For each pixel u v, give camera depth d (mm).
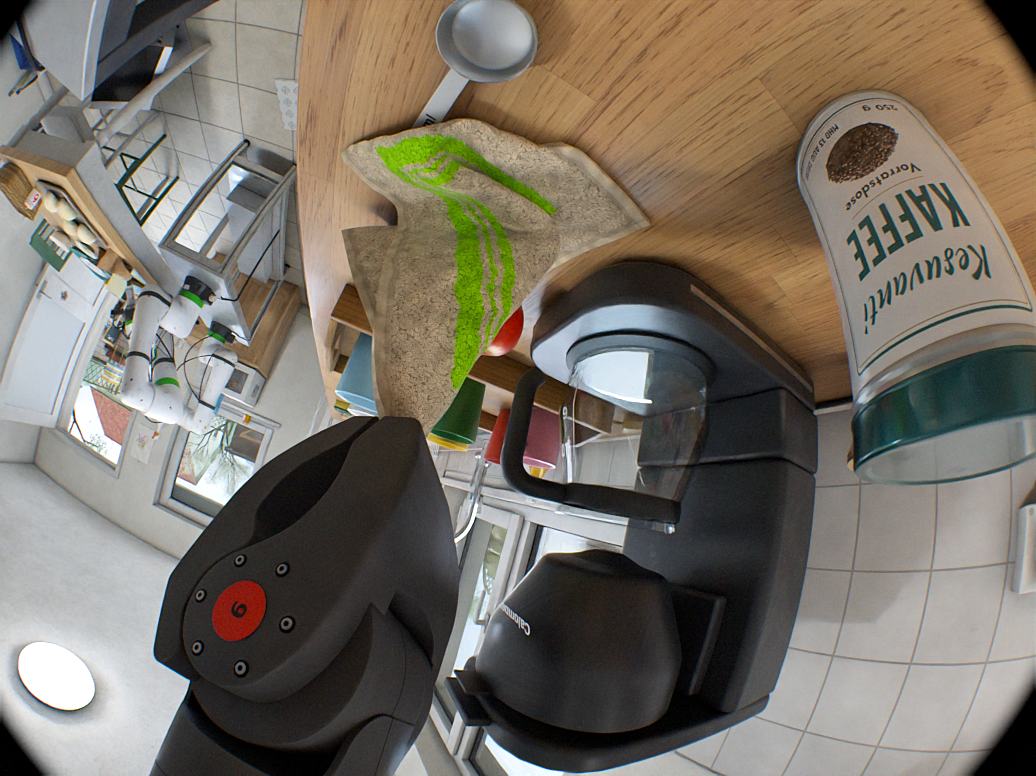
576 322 260
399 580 90
